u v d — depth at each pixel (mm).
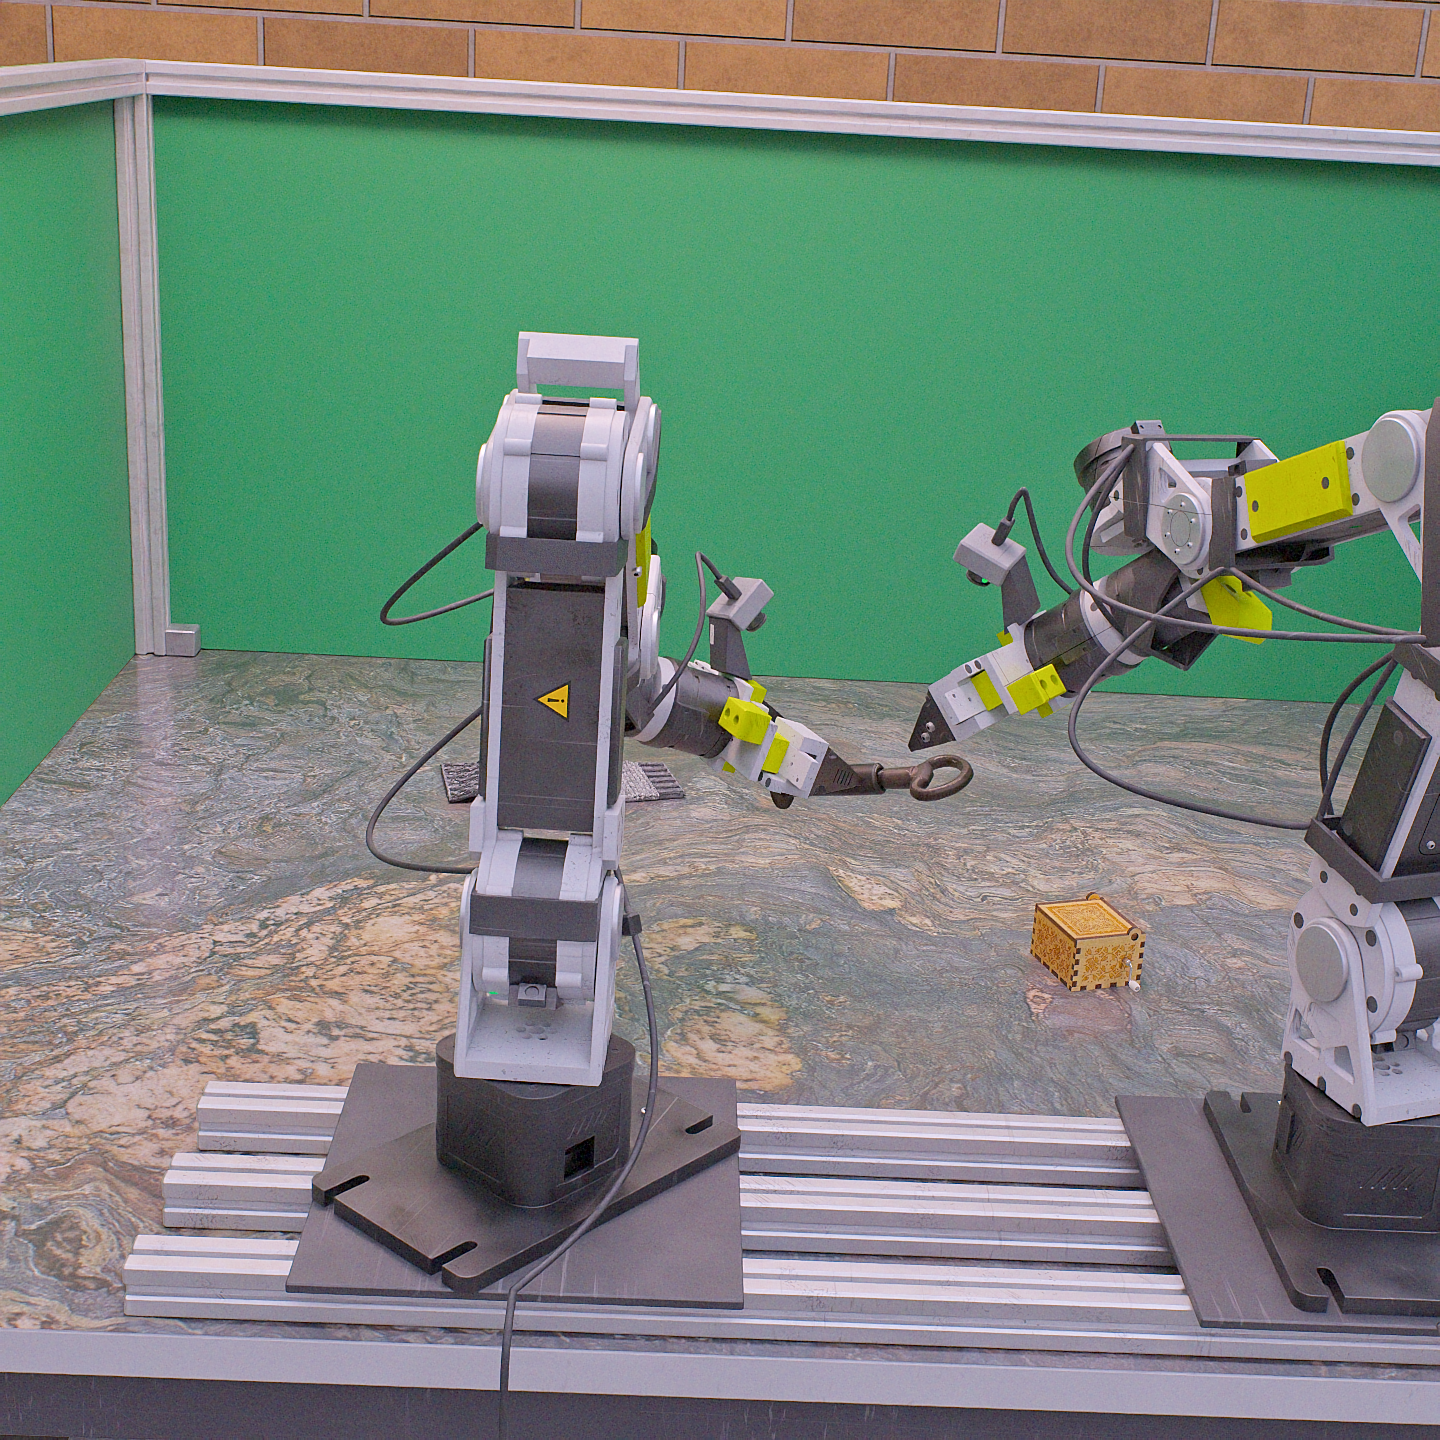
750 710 1350
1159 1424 1078
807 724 1990
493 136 1951
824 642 2118
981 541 1323
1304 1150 1116
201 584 2089
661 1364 1050
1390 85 2216
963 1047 1378
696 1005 1415
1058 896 1628
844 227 1983
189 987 1399
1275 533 1121
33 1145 1200
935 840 1725
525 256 1988
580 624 1066
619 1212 1098
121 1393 1063
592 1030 1073
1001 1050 1377
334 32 2204
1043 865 1687
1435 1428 1081
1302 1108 1120
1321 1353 1068
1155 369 2032
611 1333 1059
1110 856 1713
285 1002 1386
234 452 2046
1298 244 1994
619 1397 1068
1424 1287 1058
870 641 2118
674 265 1992
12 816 1666
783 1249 1137
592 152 1957
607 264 1991
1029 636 1323
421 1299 1056
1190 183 1974
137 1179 1172
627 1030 1375
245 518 2067
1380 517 1095
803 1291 1053
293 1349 1044
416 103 1912
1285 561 1193
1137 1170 1218
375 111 1943
